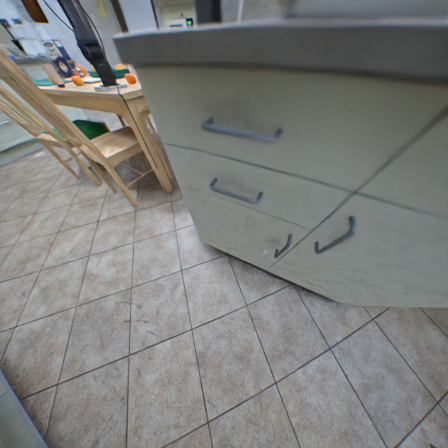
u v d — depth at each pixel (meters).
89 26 2.115
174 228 1.013
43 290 0.749
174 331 0.646
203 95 0.204
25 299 0.719
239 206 0.390
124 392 0.520
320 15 0.109
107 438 0.450
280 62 0.131
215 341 0.624
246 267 0.838
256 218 0.398
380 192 0.197
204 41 0.143
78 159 1.104
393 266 0.298
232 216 0.449
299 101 0.162
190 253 0.894
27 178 1.429
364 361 0.568
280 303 0.717
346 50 0.108
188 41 0.148
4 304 0.702
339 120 0.158
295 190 0.265
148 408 0.496
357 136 0.162
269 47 0.127
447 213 0.176
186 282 0.786
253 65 0.142
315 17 0.111
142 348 0.606
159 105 0.250
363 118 0.147
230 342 0.621
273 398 0.511
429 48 0.091
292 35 0.115
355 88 0.133
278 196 0.297
